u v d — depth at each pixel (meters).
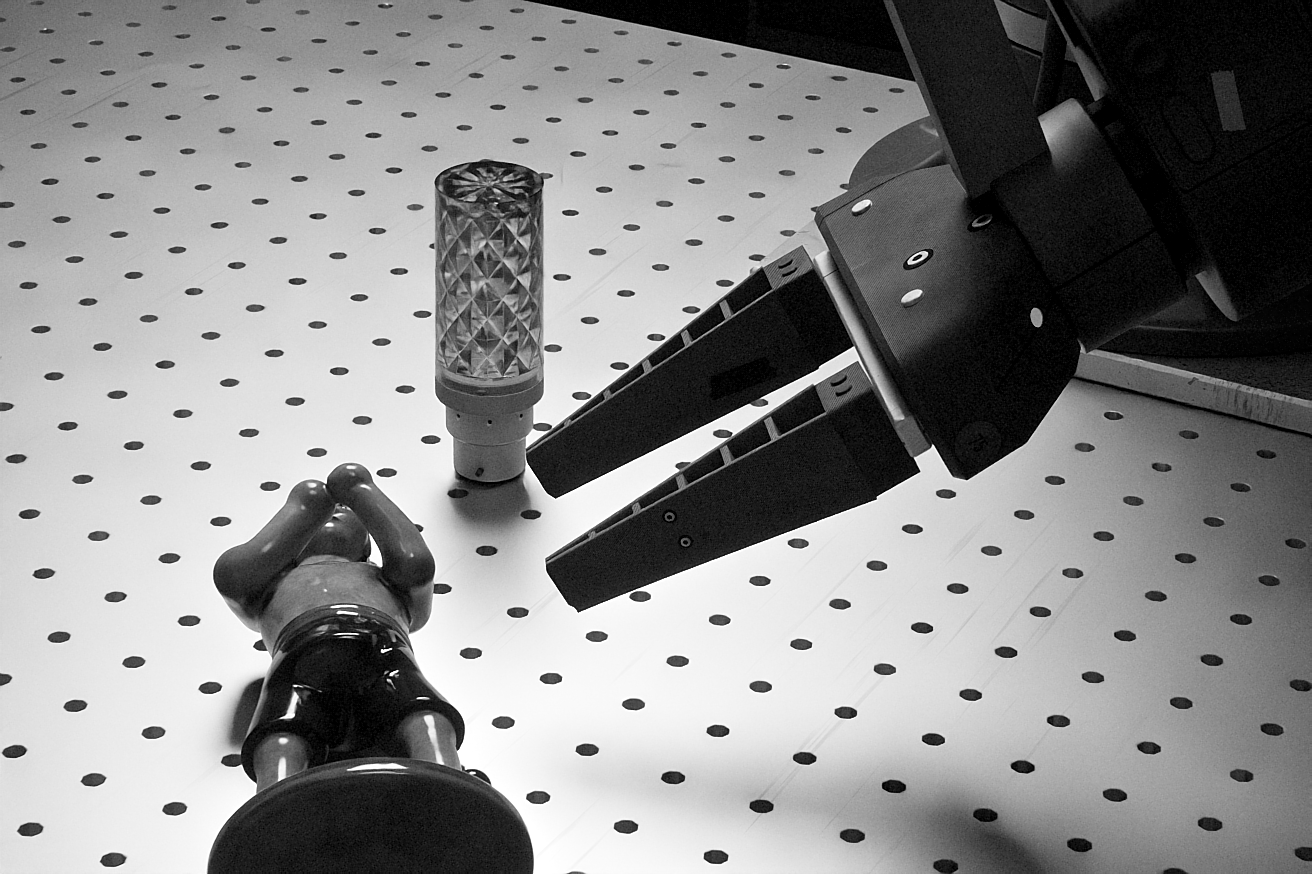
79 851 0.728
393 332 0.989
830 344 0.781
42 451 0.910
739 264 1.044
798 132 1.155
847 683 0.804
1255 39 0.694
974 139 0.717
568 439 0.784
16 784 0.753
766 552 0.866
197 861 0.726
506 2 1.279
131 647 0.812
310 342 0.981
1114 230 0.713
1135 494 0.903
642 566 0.719
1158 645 0.826
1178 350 0.958
